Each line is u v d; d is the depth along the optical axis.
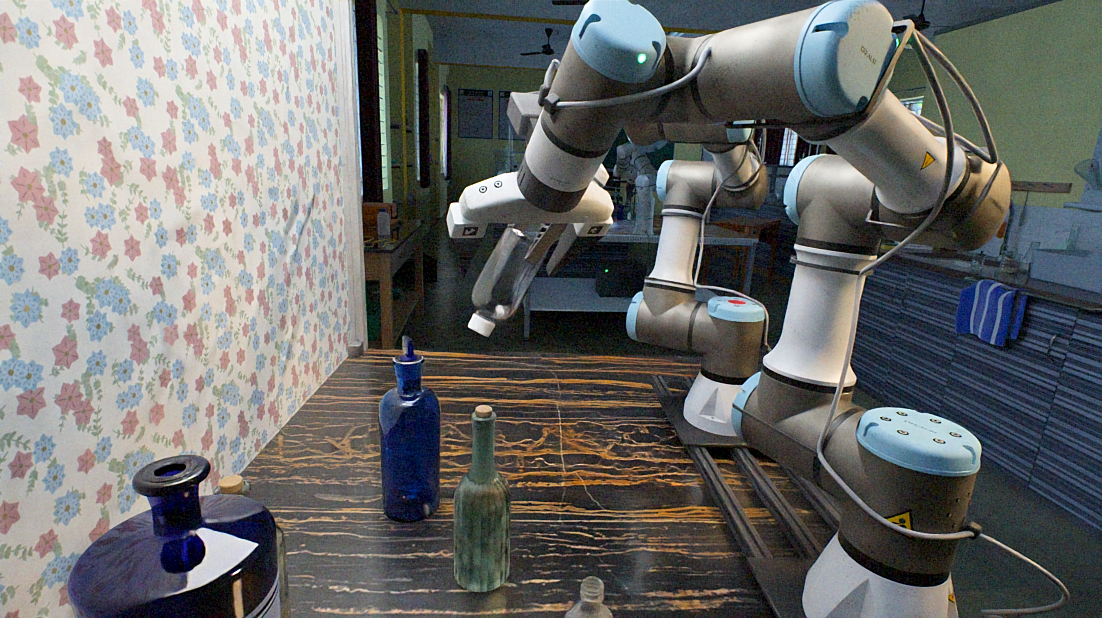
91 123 0.495
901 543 0.463
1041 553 2.013
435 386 1.099
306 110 0.972
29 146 0.434
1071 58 2.768
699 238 4.055
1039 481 2.263
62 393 0.472
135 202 0.554
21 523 0.437
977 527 0.457
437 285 5.793
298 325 0.964
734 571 0.628
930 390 2.830
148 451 0.584
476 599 0.573
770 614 0.570
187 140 0.635
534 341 4.132
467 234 0.523
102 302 0.514
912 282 2.961
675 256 0.939
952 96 3.484
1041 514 2.250
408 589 0.582
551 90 0.418
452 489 0.761
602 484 0.788
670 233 0.945
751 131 0.722
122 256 0.538
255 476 0.771
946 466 0.440
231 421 0.750
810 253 0.539
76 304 0.484
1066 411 2.161
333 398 1.026
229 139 0.724
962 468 0.441
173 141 0.610
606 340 4.228
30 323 0.440
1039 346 2.271
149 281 0.578
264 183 0.824
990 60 3.221
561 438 0.914
